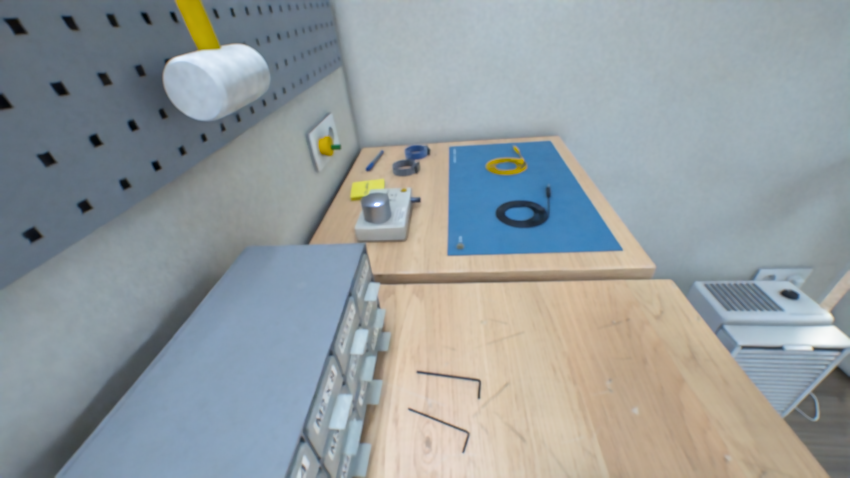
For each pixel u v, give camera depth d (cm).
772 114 93.1
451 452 33.4
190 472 21.3
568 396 36.7
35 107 23.9
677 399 35.5
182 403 25.1
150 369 27.9
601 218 62.7
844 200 105.4
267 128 55.2
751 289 104.0
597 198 68.9
